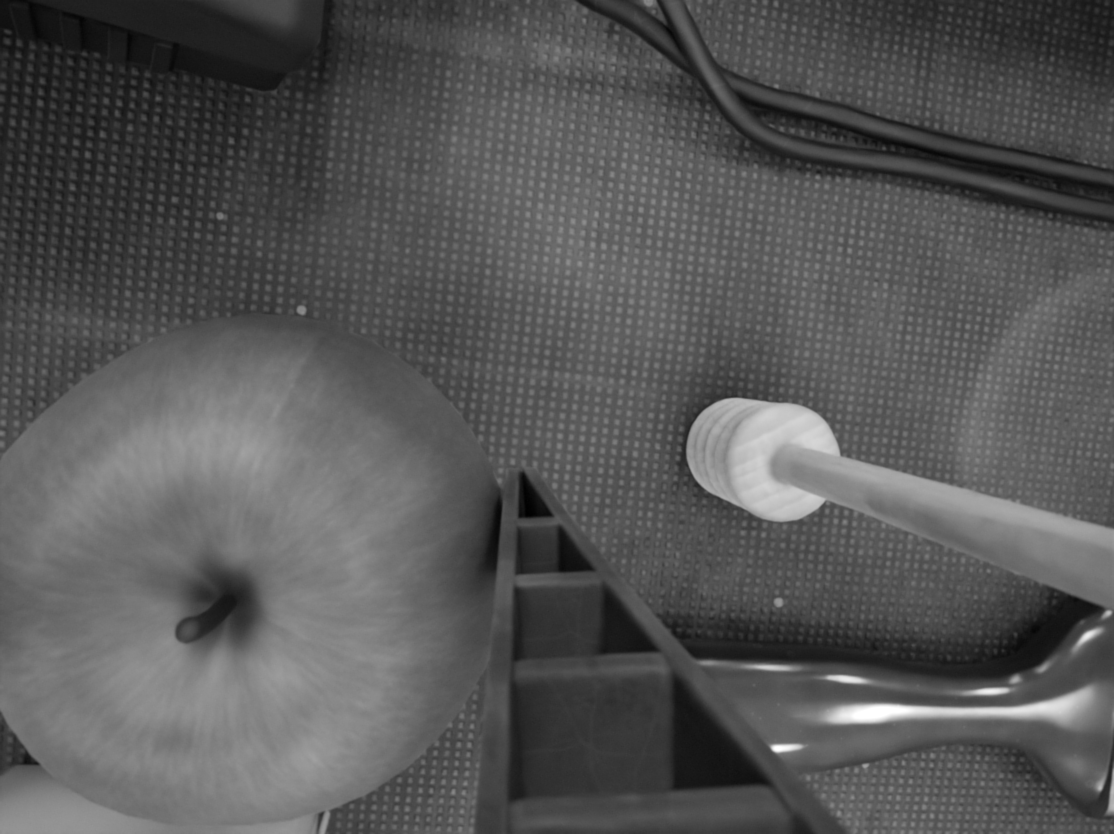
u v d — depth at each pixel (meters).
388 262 0.145
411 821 0.154
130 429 0.084
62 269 0.138
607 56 0.147
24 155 0.135
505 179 0.146
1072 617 0.159
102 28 0.109
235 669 0.088
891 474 0.097
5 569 0.082
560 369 0.151
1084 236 0.163
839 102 0.154
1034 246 0.162
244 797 0.088
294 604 0.086
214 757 0.085
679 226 0.151
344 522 0.085
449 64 0.144
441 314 0.147
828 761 0.149
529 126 0.146
